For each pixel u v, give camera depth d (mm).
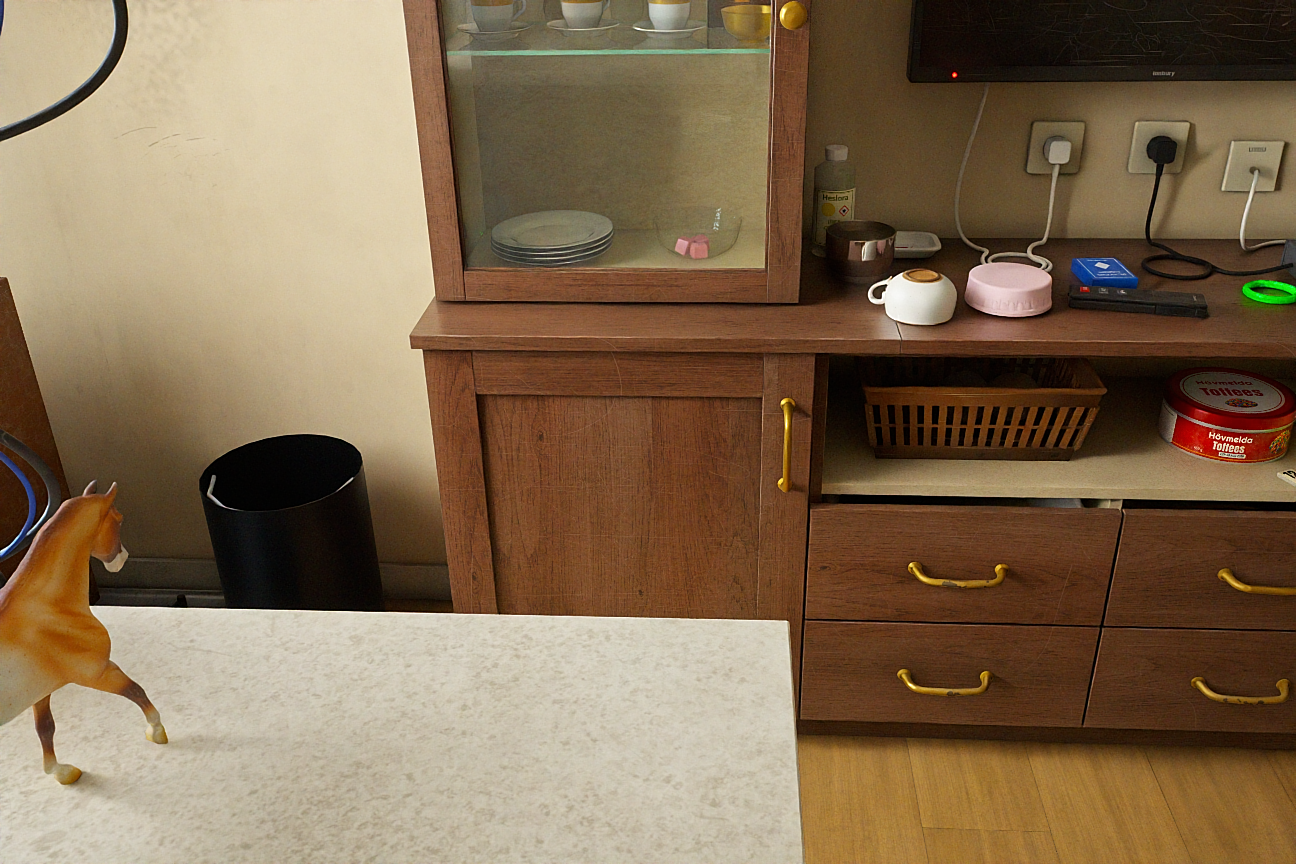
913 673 1841
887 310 1633
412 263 2021
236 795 637
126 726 688
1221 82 1798
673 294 1678
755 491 1715
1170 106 1820
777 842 601
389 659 739
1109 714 1854
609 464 1710
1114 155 1860
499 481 1735
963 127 1855
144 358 2141
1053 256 1847
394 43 1850
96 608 793
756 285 1664
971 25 1689
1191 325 1590
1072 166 1863
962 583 1704
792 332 1593
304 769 654
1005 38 1694
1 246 2055
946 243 1913
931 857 1739
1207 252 1851
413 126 1910
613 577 1803
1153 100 1817
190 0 1840
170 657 744
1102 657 1804
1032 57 1704
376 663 735
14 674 568
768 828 609
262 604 1968
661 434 1681
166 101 1917
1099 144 1853
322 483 2162
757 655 736
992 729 1945
